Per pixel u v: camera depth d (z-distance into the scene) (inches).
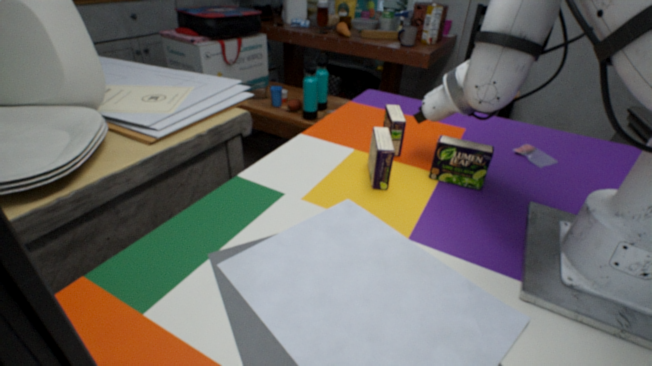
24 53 20.52
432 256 17.18
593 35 11.07
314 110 68.01
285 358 12.43
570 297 14.88
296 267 16.03
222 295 14.53
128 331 12.97
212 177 26.31
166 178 22.48
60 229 17.54
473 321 14.16
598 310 14.39
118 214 20.19
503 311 14.64
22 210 15.82
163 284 14.86
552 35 81.81
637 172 13.97
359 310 14.27
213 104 26.41
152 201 22.05
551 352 13.24
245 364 12.17
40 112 21.43
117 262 15.73
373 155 21.79
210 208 19.37
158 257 16.12
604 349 13.48
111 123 23.33
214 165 26.10
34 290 4.13
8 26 19.93
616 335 13.91
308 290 14.97
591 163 26.65
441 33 79.45
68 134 20.68
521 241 18.54
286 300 14.48
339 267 16.19
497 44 16.81
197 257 16.26
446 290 15.41
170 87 28.43
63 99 21.89
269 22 88.32
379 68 104.81
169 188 22.95
